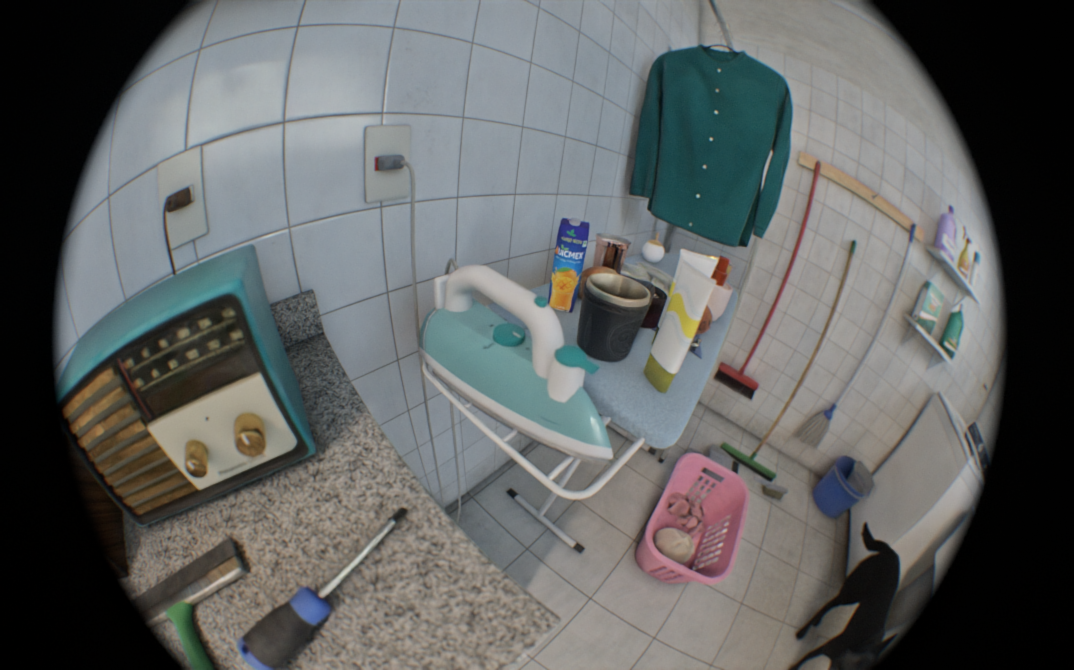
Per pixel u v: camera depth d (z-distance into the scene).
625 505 1.083
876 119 0.355
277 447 0.196
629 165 0.885
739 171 0.619
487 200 0.553
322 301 0.393
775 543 0.835
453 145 0.435
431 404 0.702
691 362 0.447
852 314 0.854
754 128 0.523
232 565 0.099
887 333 0.698
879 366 0.761
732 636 0.522
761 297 1.220
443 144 0.421
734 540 0.699
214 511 0.134
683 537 0.839
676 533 0.855
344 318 0.437
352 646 0.101
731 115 0.554
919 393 0.527
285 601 0.108
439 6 0.250
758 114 0.494
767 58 0.644
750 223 0.674
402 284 0.500
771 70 0.388
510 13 0.329
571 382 0.280
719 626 0.578
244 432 0.148
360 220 0.385
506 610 0.155
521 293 0.294
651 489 1.151
